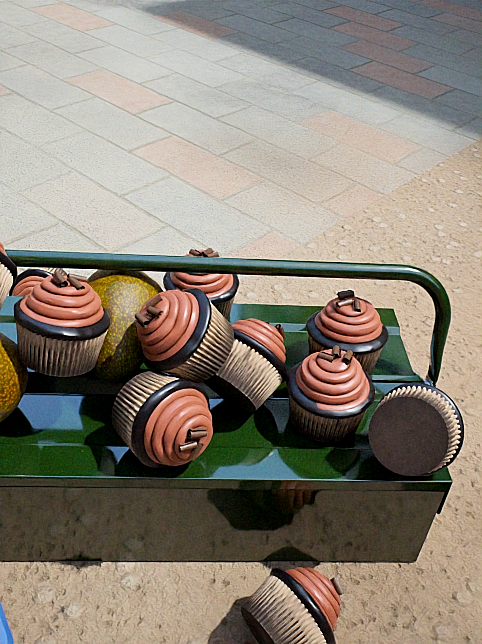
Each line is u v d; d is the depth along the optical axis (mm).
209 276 580
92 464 486
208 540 531
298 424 520
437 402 473
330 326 542
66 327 454
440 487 500
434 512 520
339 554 551
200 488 490
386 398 487
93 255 519
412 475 466
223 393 534
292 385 510
